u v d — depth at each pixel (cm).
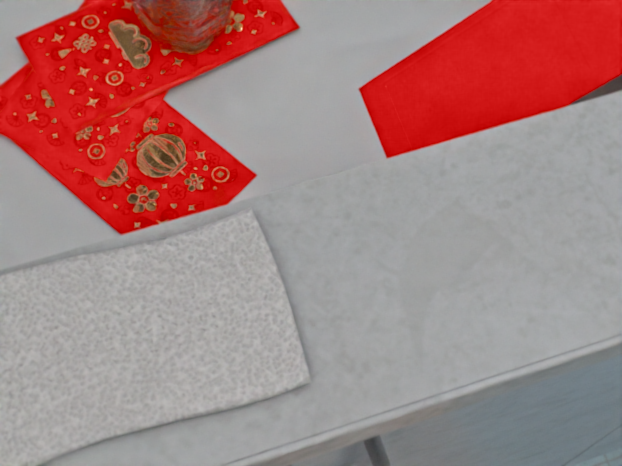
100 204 61.1
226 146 63.4
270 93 65.1
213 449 41.5
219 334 43.0
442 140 61.3
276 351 42.7
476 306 44.3
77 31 65.6
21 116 63.1
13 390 41.8
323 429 41.9
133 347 42.7
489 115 59.8
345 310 44.1
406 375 42.9
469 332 43.8
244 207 46.0
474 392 42.9
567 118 48.3
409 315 44.0
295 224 45.7
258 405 42.3
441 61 62.2
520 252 45.4
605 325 44.1
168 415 41.5
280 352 42.7
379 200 46.3
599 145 47.7
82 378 42.1
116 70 64.5
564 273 45.0
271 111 64.5
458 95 61.2
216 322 43.2
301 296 44.3
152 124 63.5
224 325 43.1
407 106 63.1
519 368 43.2
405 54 66.5
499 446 79.3
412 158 47.2
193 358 42.5
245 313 43.4
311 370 42.9
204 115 64.3
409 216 46.0
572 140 47.8
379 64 66.2
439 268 45.0
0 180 62.1
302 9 67.8
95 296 43.5
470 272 44.9
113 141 62.6
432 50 62.7
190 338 42.9
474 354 43.4
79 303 43.4
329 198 46.3
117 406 41.6
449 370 43.1
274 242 45.3
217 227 45.0
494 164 47.2
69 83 64.0
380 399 42.5
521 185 46.8
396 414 42.3
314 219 45.8
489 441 74.6
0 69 65.3
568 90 57.3
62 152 62.2
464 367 43.1
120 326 43.1
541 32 58.8
